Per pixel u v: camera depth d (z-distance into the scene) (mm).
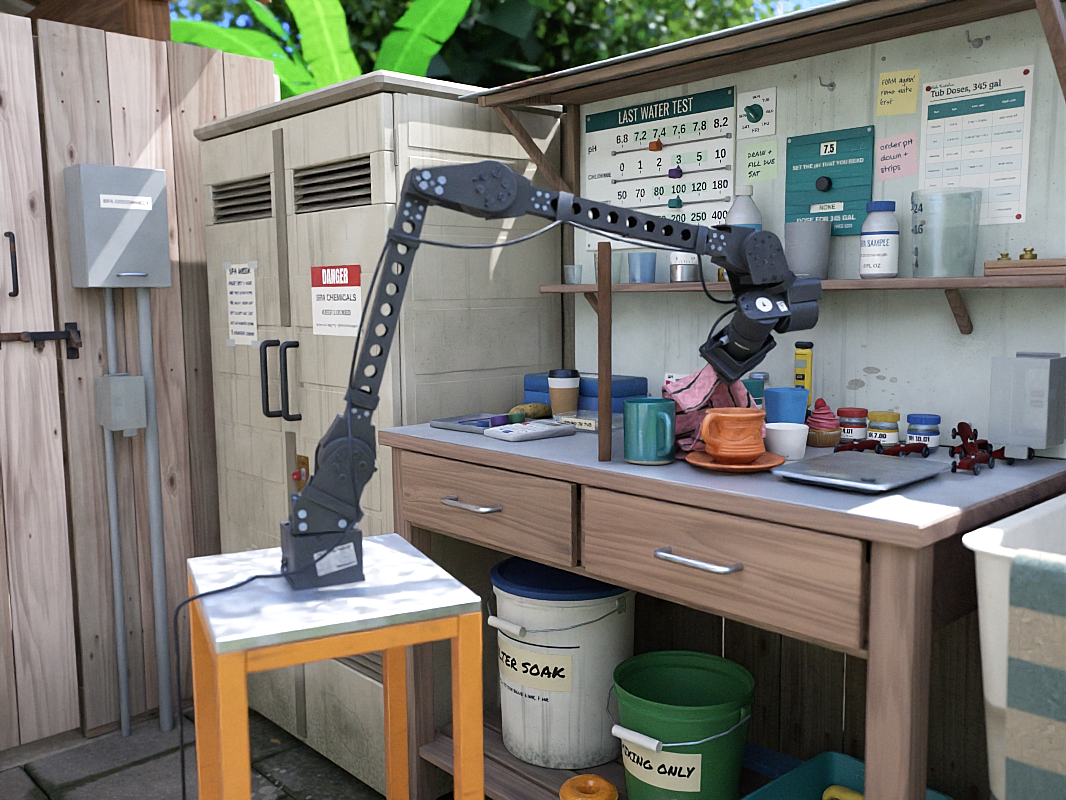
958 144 1542
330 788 2226
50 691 2403
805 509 1180
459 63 13449
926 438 1523
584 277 2176
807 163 1732
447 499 1666
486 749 1899
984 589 1067
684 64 1809
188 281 2561
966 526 1161
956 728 1655
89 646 2458
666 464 1458
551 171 2096
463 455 1672
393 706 1445
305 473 2227
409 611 1101
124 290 2449
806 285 1346
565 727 1800
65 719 2433
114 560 2447
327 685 2239
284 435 2289
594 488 1453
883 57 1621
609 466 1447
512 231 2134
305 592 1168
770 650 1919
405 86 1899
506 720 1880
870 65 1640
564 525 1505
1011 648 1018
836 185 1695
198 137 2468
